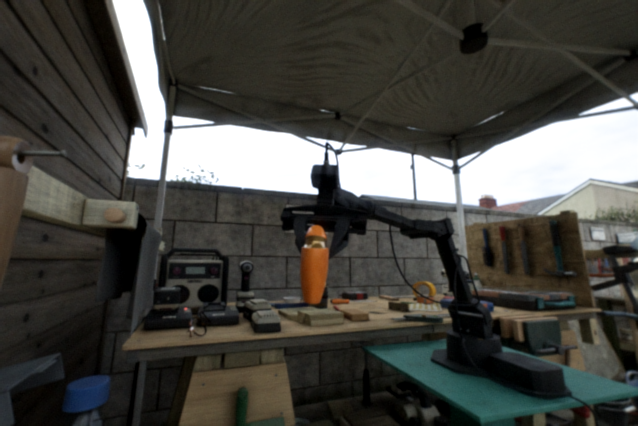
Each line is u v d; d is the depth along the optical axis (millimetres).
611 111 1394
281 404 825
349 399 1452
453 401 558
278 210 1911
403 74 1690
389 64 1614
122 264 531
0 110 613
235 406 784
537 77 1600
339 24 1407
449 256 773
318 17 1378
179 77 1574
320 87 1718
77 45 925
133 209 404
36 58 715
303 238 466
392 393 1362
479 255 1918
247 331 856
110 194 1400
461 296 779
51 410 962
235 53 1494
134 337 776
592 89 1486
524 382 605
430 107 1965
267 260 1828
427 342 959
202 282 1183
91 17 1024
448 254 774
